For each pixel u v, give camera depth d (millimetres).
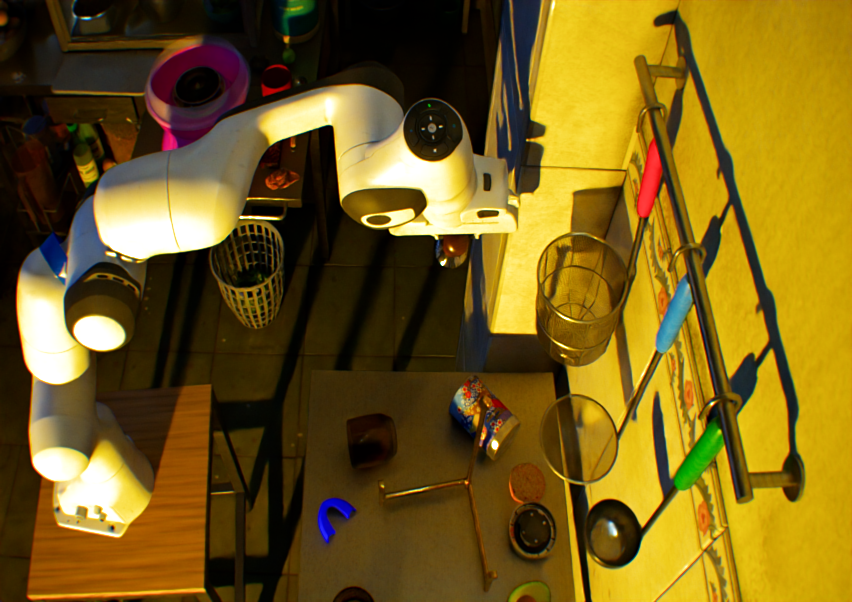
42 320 932
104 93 1890
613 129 1007
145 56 1963
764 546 635
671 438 879
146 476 1403
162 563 1349
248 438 2132
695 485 794
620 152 1039
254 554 1959
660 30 883
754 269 673
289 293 2394
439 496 1289
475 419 1292
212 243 887
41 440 1059
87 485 1292
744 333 692
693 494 799
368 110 882
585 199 1112
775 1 621
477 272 1587
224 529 1990
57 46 1998
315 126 941
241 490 1901
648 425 963
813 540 554
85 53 1982
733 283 718
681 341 848
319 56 1989
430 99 843
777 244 628
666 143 775
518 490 1287
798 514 580
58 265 923
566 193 1102
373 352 2295
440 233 1082
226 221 872
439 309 2383
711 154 771
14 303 2333
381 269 2456
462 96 2896
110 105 1962
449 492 1293
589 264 1227
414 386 1398
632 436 1027
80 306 857
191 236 859
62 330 956
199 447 1474
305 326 2336
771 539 623
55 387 1097
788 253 609
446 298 2406
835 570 520
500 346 1414
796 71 589
